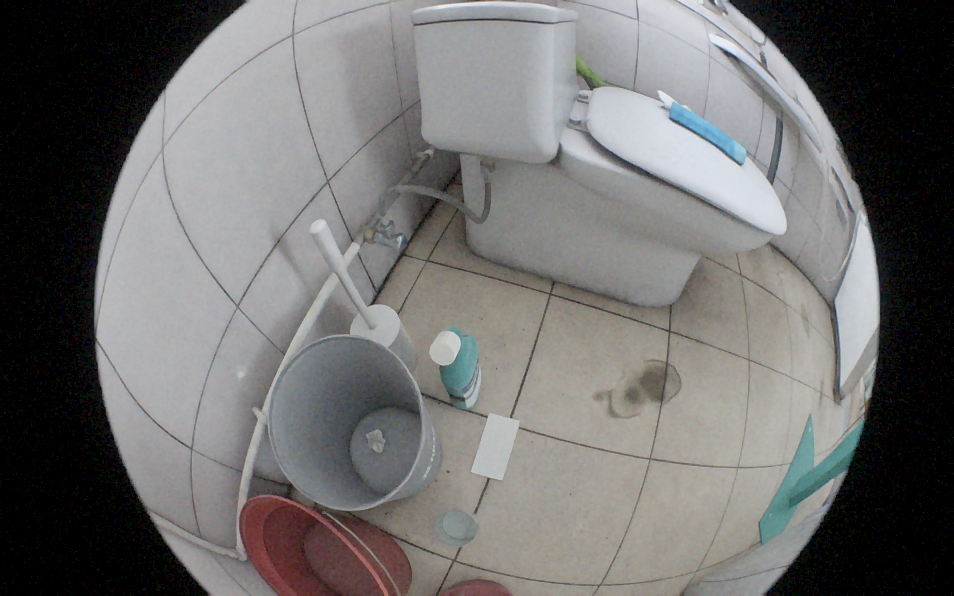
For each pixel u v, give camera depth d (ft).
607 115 1.336
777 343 2.104
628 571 1.351
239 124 0.720
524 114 1.214
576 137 1.434
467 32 0.882
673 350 2.167
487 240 2.426
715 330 2.229
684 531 1.435
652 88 2.192
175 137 0.270
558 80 1.206
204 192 0.709
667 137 1.242
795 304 2.324
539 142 1.322
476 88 1.156
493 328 2.306
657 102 1.569
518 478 1.795
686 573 1.172
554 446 1.888
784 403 1.766
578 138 1.429
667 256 1.854
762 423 1.740
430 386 2.106
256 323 1.294
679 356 2.139
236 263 1.065
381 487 1.748
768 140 1.618
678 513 1.534
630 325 2.287
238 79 0.488
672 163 1.159
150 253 0.430
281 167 1.139
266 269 1.284
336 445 1.702
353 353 1.439
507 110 1.220
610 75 2.297
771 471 1.440
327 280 1.702
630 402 1.995
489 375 2.137
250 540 0.823
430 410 2.025
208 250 0.857
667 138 1.238
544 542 1.564
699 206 1.234
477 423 1.979
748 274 2.532
